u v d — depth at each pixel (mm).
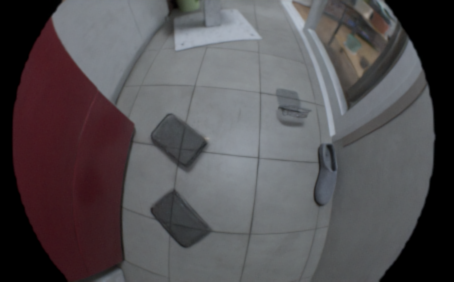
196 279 405
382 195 222
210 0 624
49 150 148
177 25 858
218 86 678
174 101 652
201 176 553
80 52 278
